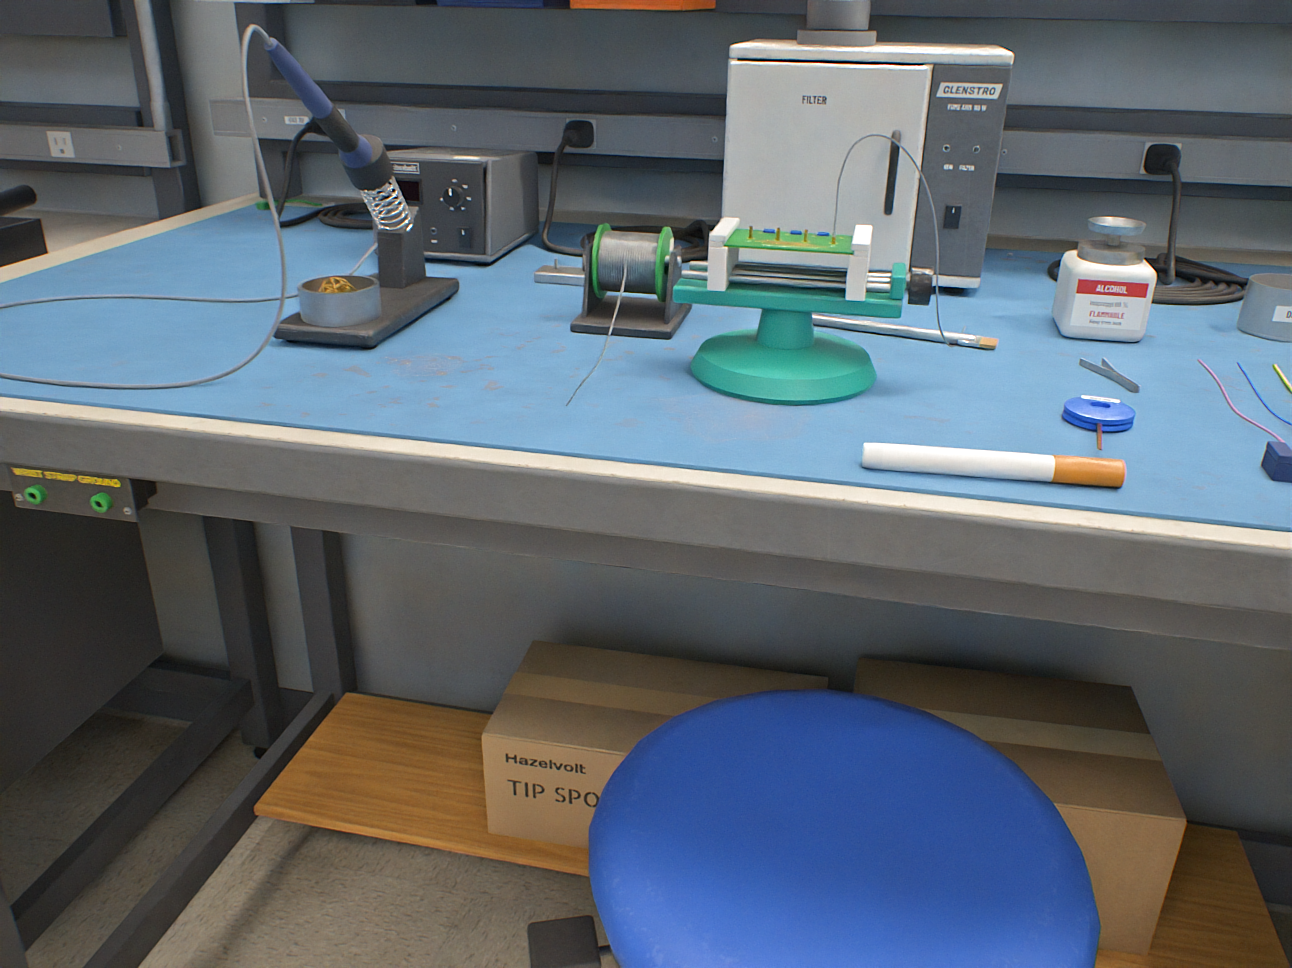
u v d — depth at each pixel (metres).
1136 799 1.139
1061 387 0.715
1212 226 1.152
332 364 0.735
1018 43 1.122
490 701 1.646
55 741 1.293
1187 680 1.374
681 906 0.690
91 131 1.299
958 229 0.906
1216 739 1.399
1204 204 1.145
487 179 0.975
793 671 1.502
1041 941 0.670
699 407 0.669
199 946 1.381
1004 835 0.756
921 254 0.921
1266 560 0.517
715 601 1.483
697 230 1.110
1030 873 0.722
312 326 0.762
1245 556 0.519
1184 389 0.715
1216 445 0.625
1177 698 1.388
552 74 1.241
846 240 0.694
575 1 0.963
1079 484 0.568
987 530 0.543
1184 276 0.999
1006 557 0.547
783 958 0.655
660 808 0.775
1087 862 1.158
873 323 0.820
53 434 0.652
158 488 0.708
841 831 0.764
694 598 1.489
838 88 0.875
